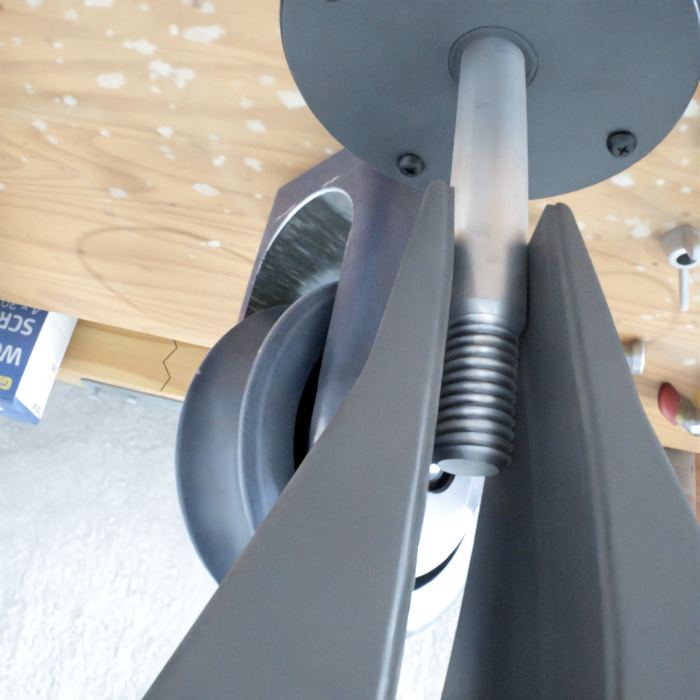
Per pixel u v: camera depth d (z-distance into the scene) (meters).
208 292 0.273
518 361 0.072
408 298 0.056
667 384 0.271
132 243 0.243
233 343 0.157
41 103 0.169
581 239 0.063
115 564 0.419
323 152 0.176
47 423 0.453
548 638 0.051
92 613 0.403
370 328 0.136
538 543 0.058
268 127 0.169
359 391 0.050
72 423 0.456
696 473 0.459
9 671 0.370
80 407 0.462
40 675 0.375
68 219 0.232
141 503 0.441
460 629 0.083
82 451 0.448
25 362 0.321
